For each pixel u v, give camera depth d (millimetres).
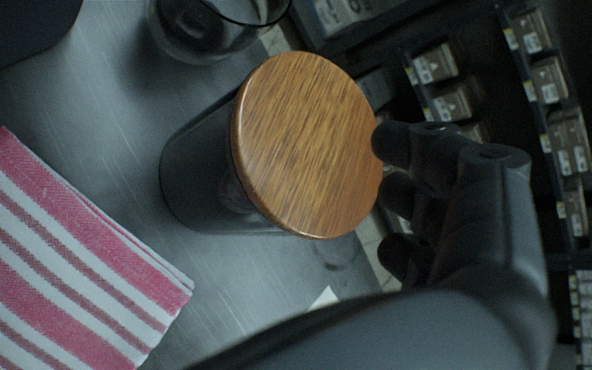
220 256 274
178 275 229
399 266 119
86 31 232
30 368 174
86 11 232
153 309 216
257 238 296
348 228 182
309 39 1429
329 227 174
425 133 93
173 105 267
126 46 249
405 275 118
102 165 231
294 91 172
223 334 266
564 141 937
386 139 106
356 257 361
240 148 151
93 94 232
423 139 93
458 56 1160
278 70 168
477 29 1326
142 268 214
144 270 215
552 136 961
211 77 290
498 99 1409
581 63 1077
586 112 1143
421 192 109
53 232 196
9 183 177
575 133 901
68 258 199
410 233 1593
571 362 1644
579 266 1020
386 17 1140
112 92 240
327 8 1371
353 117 195
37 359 178
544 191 1427
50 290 190
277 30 1531
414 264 112
